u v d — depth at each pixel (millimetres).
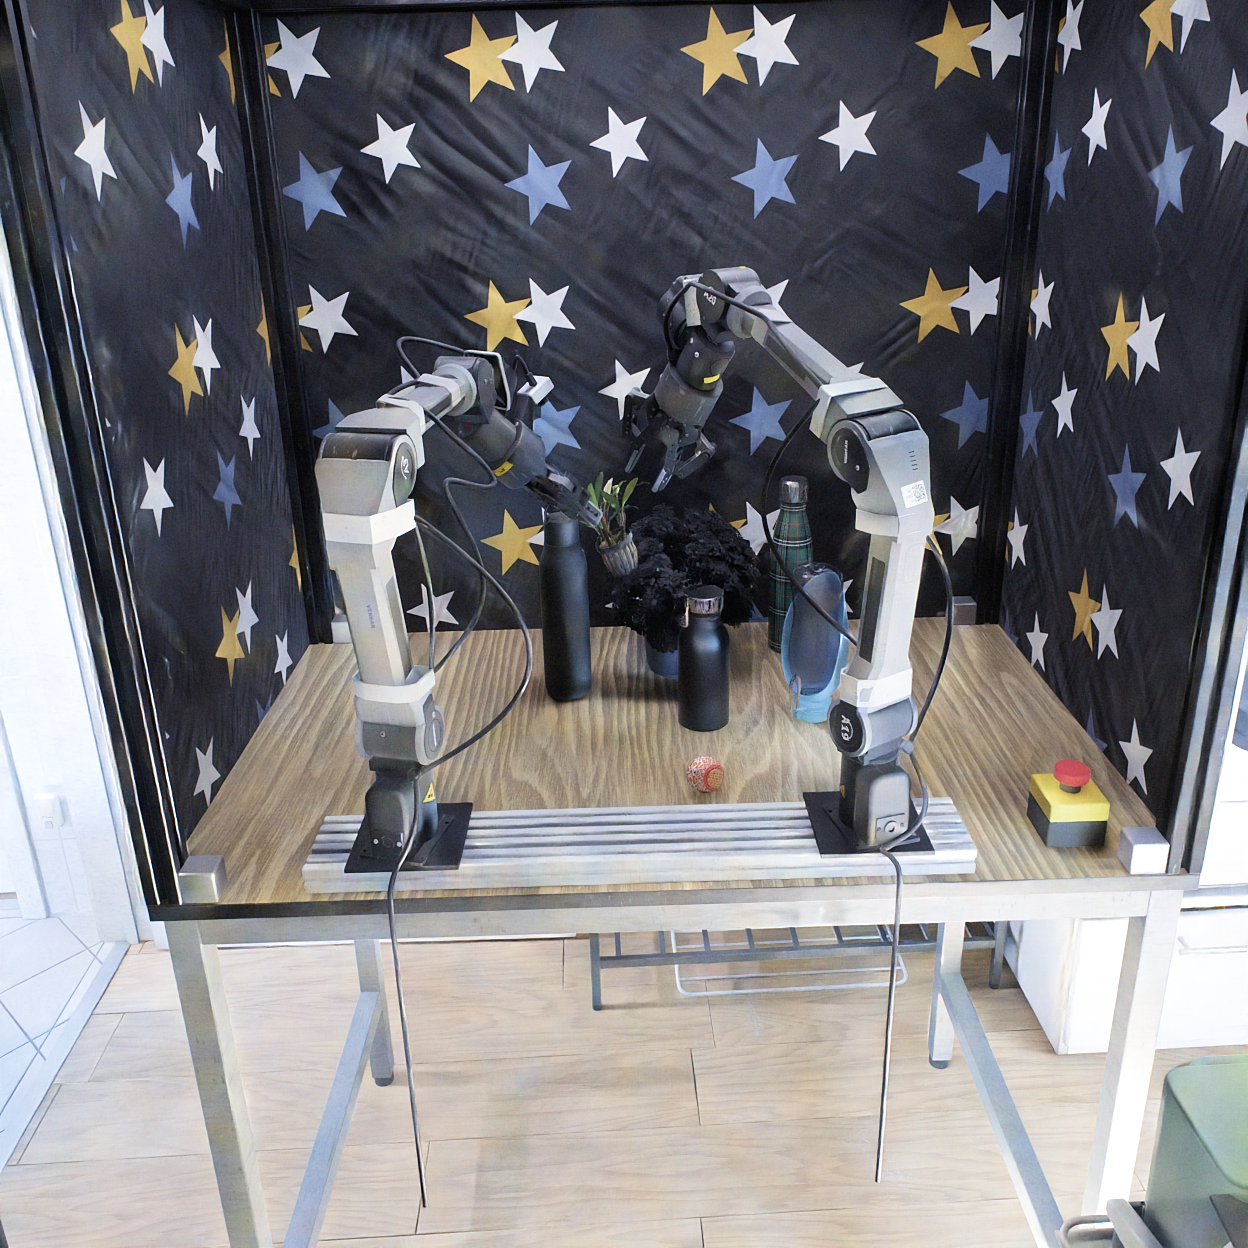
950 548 1852
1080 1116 2069
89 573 1074
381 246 1669
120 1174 2004
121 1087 2193
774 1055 2226
